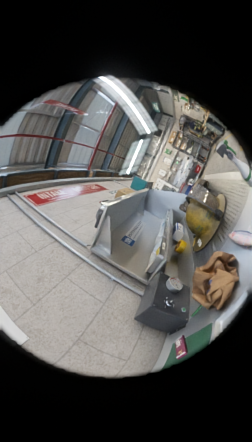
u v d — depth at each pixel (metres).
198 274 0.345
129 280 0.671
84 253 0.723
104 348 0.327
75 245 0.749
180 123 4.095
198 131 3.950
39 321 0.329
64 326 0.358
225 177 0.613
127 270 0.667
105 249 0.729
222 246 0.431
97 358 0.279
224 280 0.258
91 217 1.092
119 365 0.263
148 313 0.398
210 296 0.280
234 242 0.346
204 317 0.282
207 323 0.243
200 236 0.659
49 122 1.954
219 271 0.285
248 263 0.211
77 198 1.317
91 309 0.463
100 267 0.650
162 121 5.243
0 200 0.783
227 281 0.247
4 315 0.256
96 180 2.178
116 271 0.696
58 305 0.422
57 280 0.517
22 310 0.329
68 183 1.592
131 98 3.347
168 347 0.312
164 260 0.579
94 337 0.360
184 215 1.466
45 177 1.380
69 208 1.085
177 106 3.315
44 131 2.042
